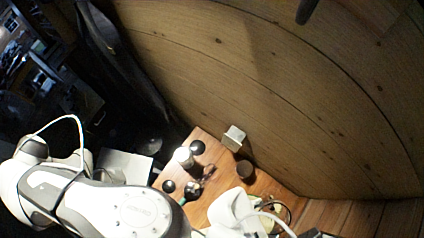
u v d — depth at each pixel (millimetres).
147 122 1748
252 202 300
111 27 258
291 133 362
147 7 230
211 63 321
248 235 254
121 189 145
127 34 363
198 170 741
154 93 512
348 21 82
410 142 107
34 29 471
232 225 223
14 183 136
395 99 99
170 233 123
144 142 1264
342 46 116
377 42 71
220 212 247
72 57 1044
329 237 399
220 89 396
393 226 171
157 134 1286
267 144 497
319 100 221
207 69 350
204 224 696
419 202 115
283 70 223
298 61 188
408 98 77
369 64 103
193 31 254
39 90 1954
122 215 117
